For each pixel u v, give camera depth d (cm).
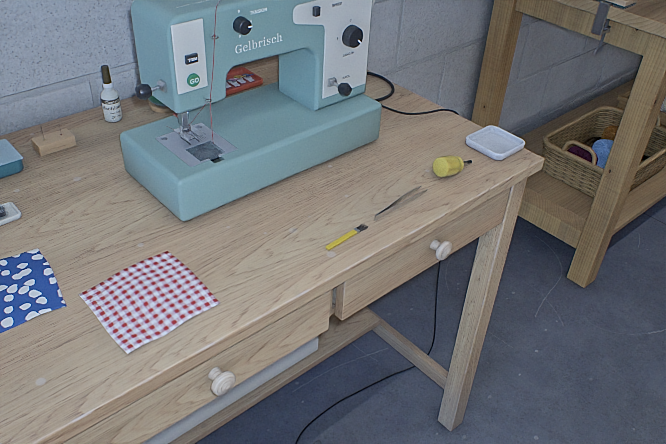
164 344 77.4
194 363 77.3
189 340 78.0
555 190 211.9
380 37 166.3
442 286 200.1
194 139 99.2
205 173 92.7
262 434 156.3
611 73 270.3
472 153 114.9
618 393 170.8
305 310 91.3
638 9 154.5
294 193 102.9
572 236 198.2
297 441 154.8
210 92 91.5
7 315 79.5
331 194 103.1
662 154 213.4
